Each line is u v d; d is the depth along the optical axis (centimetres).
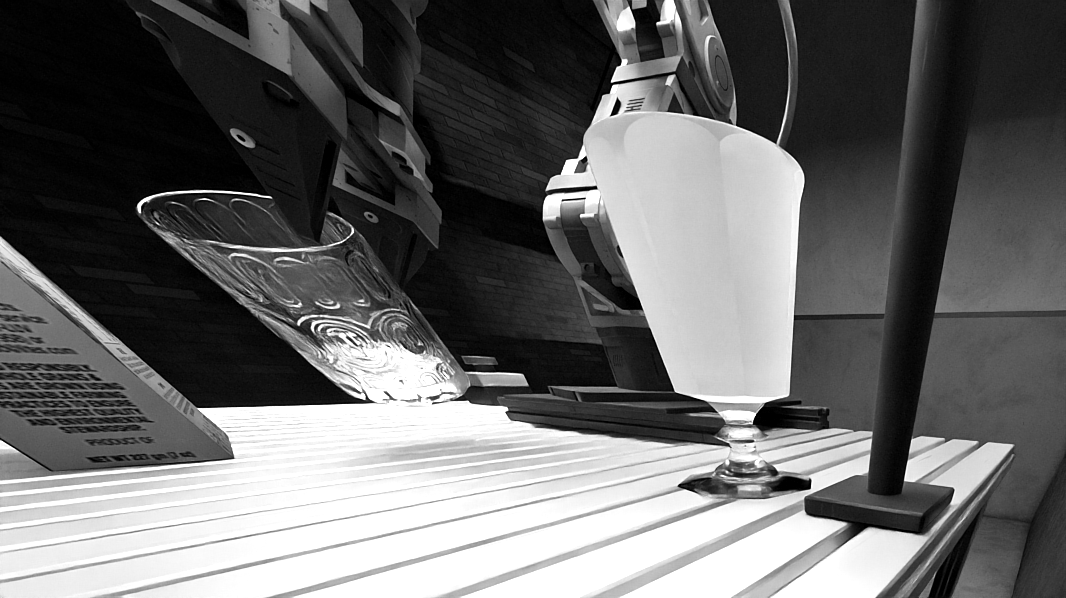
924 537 16.2
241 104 15.5
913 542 15.7
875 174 155.2
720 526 16.5
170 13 13.7
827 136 153.4
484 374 55.7
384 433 33.9
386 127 20.1
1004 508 227.6
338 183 23.1
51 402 19.2
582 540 14.7
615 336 36.2
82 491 17.7
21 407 18.8
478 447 29.8
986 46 125.3
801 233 177.7
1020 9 118.6
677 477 23.7
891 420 15.6
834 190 163.3
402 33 19.1
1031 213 145.7
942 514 19.1
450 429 37.3
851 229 169.7
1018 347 174.3
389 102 19.4
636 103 31.4
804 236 178.0
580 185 29.3
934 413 207.5
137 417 21.0
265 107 15.7
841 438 40.9
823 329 201.3
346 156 20.9
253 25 14.4
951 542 19.6
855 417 226.3
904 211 11.4
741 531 16.6
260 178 17.2
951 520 19.2
